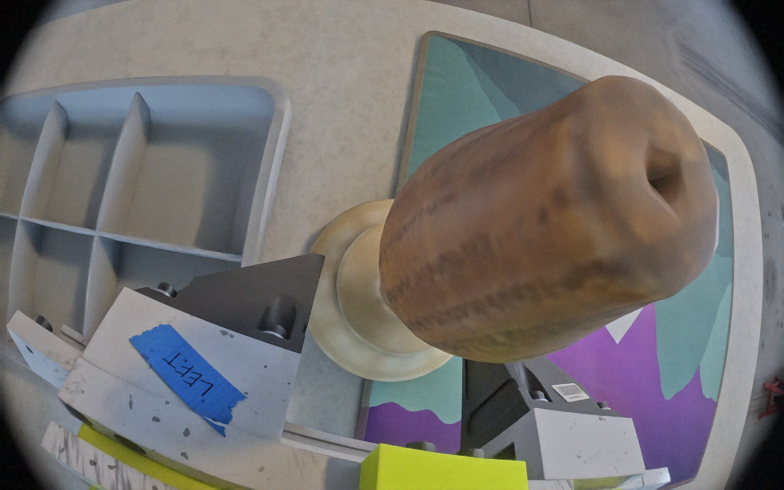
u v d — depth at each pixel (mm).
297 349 77
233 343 69
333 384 168
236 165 173
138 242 142
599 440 81
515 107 192
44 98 139
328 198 178
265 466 53
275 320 90
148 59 178
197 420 54
